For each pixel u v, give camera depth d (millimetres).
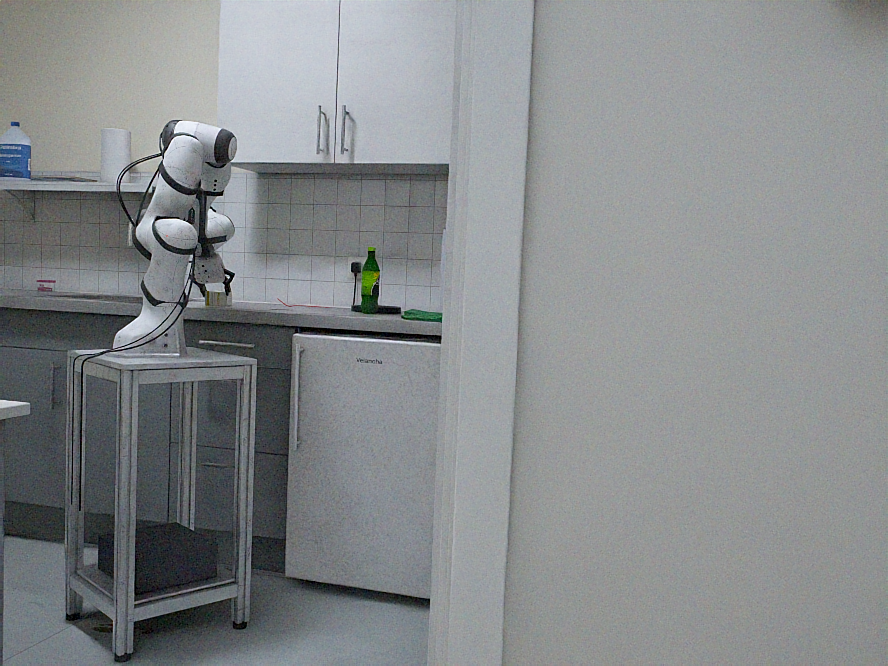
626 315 928
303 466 2846
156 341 2442
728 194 892
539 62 941
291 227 3490
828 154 864
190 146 2482
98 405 3112
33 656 2323
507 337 954
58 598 2727
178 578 2469
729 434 904
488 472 968
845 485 875
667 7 900
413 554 2751
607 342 935
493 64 942
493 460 965
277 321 2846
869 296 860
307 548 2857
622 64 916
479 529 974
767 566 900
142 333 2420
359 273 3405
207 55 3568
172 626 2555
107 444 3109
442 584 1012
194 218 2785
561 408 954
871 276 858
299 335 2828
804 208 872
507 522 967
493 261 954
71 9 3744
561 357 951
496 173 948
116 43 3689
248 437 2523
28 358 3189
